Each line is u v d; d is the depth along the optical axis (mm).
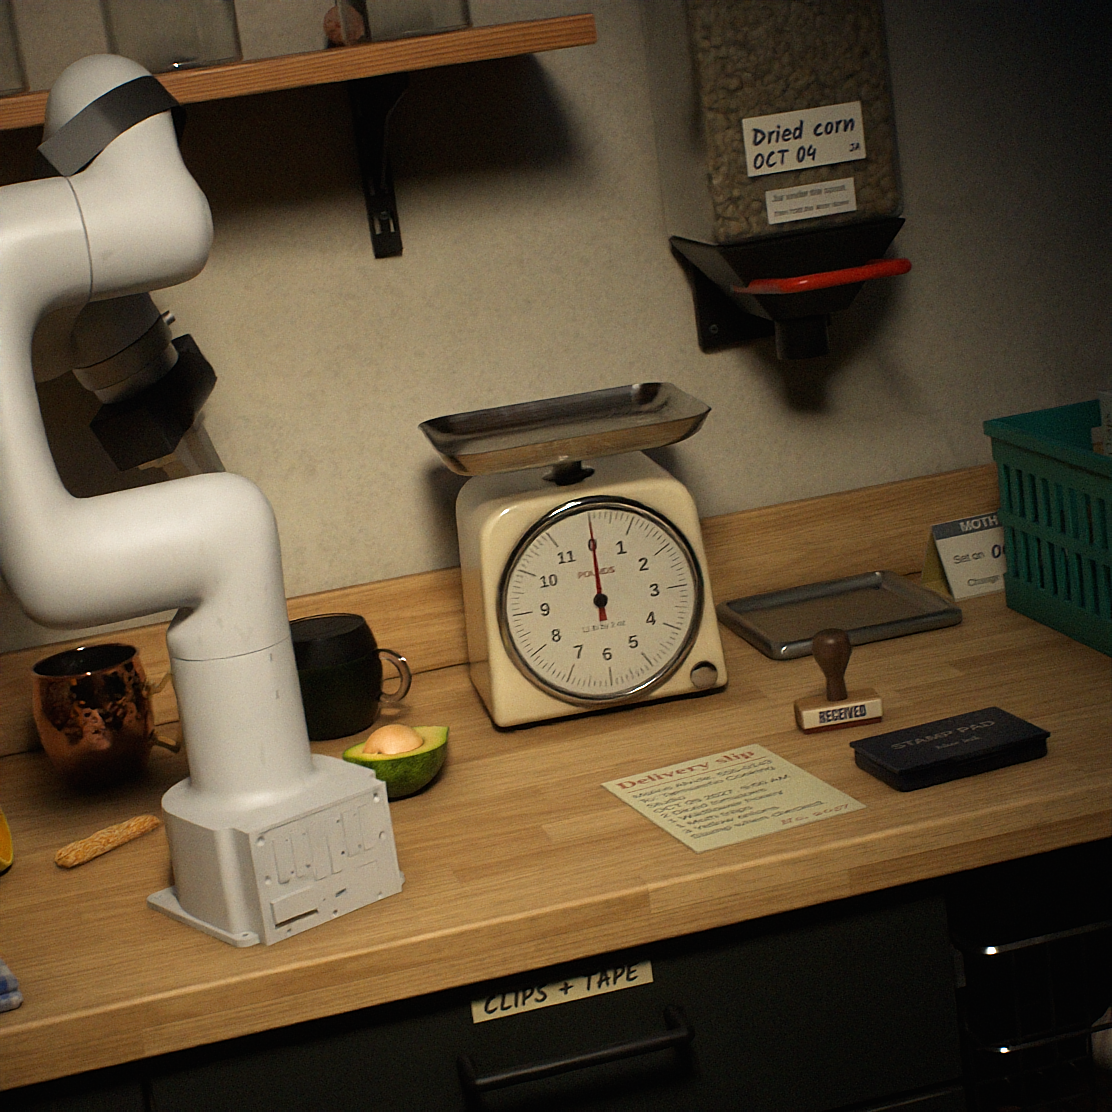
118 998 1420
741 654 1948
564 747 1773
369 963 1446
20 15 1863
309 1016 1443
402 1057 1488
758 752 1695
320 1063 1475
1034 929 1887
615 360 2033
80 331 1685
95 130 1472
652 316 2034
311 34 1919
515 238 1992
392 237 1954
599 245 2010
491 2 1949
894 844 1515
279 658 1499
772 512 2075
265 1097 1471
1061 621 1874
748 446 2077
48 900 1604
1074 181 2103
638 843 1554
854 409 2094
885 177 1890
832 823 1540
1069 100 2087
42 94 1637
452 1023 1491
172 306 1935
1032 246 2105
